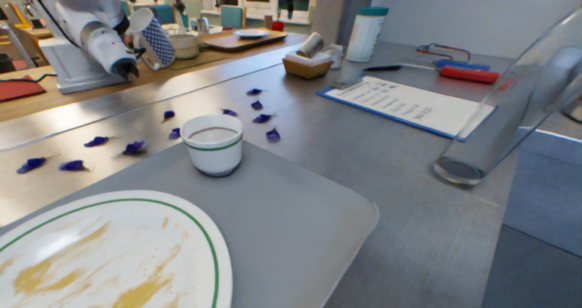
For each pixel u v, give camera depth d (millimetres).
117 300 182
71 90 540
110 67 426
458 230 240
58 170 322
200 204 265
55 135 400
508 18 701
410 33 877
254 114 449
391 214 257
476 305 185
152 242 222
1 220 256
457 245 227
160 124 422
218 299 167
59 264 205
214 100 503
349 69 662
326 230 237
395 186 291
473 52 790
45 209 243
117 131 404
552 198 442
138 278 195
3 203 275
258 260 212
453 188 287
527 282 555
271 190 282
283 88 553
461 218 252
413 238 233
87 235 227
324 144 366
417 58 744
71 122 428
